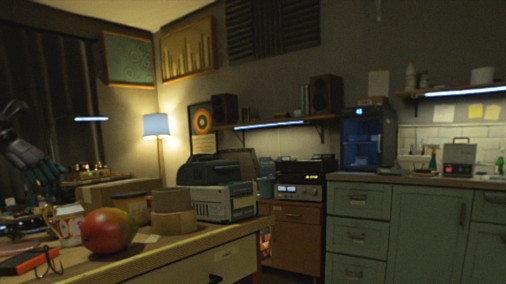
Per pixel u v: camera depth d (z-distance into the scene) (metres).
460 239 1.647
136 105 3.333
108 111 3.102
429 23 1.813
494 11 1.619
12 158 0.671
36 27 2.379
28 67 2.394
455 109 1.884
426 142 2.046
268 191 2.572
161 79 3.311
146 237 0.714
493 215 1.509
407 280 1.912
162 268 0.625
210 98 3.080
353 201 1.982
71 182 2.484
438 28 1.794
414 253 1.838
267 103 2.724
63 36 2.598
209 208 0.797
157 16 2.858
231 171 0.832
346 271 2.115
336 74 2.284
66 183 2.541
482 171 1.830
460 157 1.660
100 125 3.031
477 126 1.834
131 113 3.308
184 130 3.426
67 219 0.659
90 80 2.853
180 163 3.616
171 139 3.591
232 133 3.054
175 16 2.897
